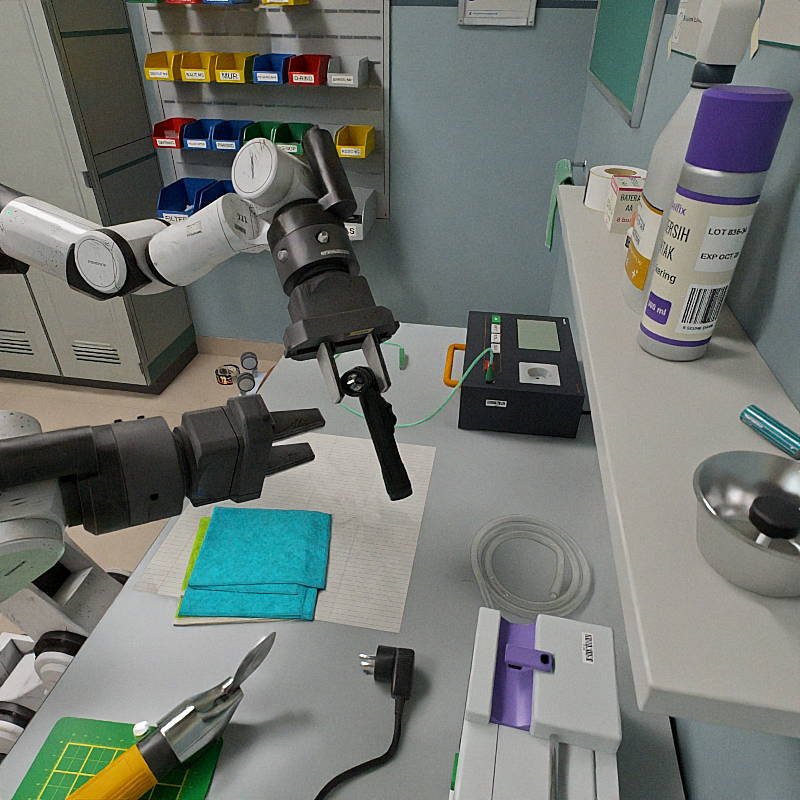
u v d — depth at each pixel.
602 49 1.646
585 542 0.811
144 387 2.618
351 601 0.727
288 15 2.047
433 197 2.319
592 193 0.867
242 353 2.892
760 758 0.447
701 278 0.460
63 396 2.611
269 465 0.567
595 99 1.766
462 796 0.471
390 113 2.177
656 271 0.489
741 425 0.430
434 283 2.520
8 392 2.632
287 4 1.880
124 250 0.722
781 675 0.270
